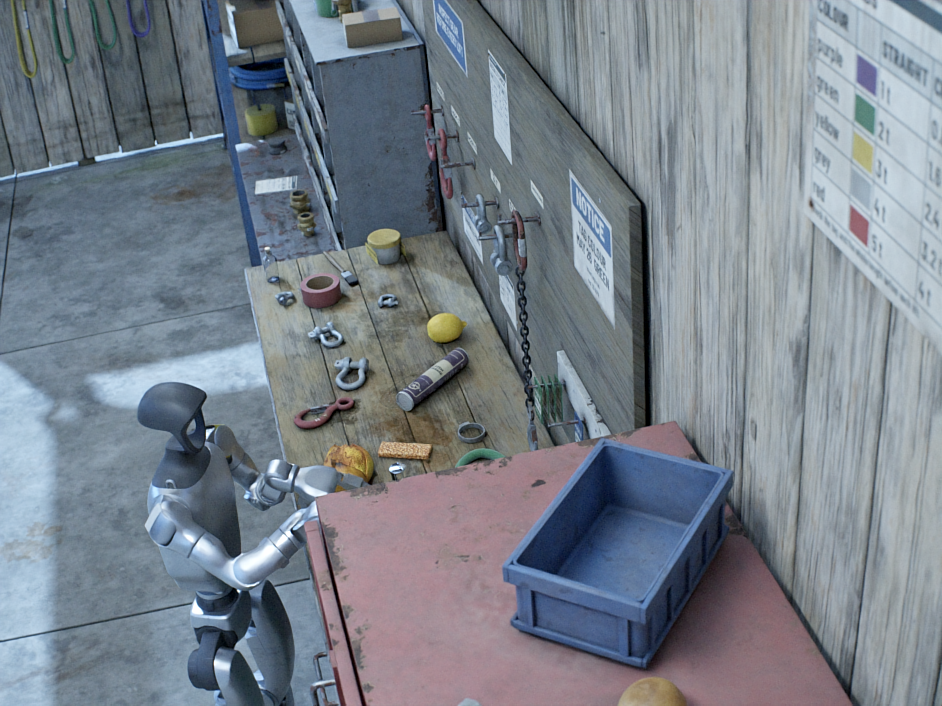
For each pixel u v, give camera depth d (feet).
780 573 6.350
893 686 5.290
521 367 11.574
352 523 6.806
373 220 13.684
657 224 7.167
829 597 5.800
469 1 10.188
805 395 5.692
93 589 14.055
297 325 12.287
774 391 5.990
